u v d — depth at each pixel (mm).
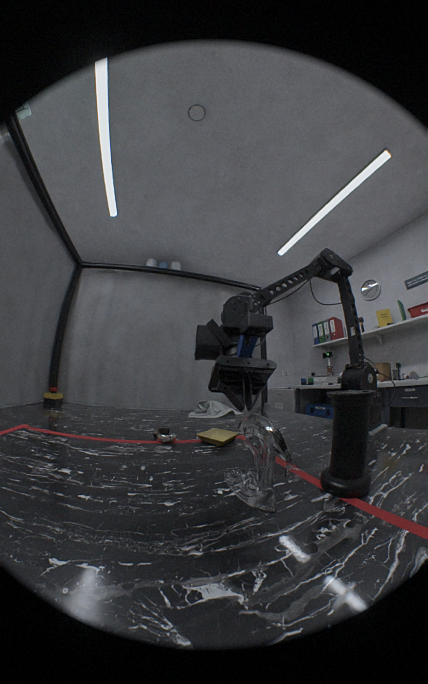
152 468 252
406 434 253
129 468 238
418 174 454
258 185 1037
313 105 371
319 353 2208
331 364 1993
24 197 289
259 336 277
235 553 91
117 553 76
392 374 1189
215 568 75
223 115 529
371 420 333
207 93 396
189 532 118
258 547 95
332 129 475
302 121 487
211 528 125
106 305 870
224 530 122
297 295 2705
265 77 281
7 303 361
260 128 591
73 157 631
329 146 594
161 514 141
